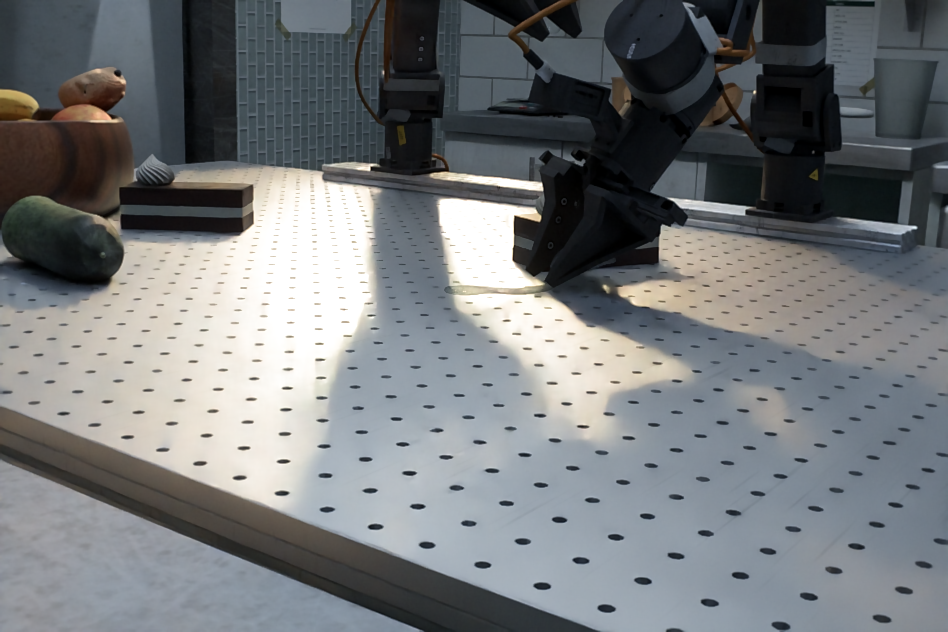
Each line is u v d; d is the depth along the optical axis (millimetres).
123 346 667
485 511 446
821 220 1126
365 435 529
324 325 731
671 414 573
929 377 652
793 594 384
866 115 1967
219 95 2176
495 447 518
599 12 2559
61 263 824
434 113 1414
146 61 2107
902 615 370
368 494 460
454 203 1312
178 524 500
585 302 820
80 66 1991
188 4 2161
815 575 398
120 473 501
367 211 1230
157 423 536
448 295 829
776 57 1073
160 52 2131
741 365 666
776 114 1093
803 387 626
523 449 517
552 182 873
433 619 401
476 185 1349
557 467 496
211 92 2166
